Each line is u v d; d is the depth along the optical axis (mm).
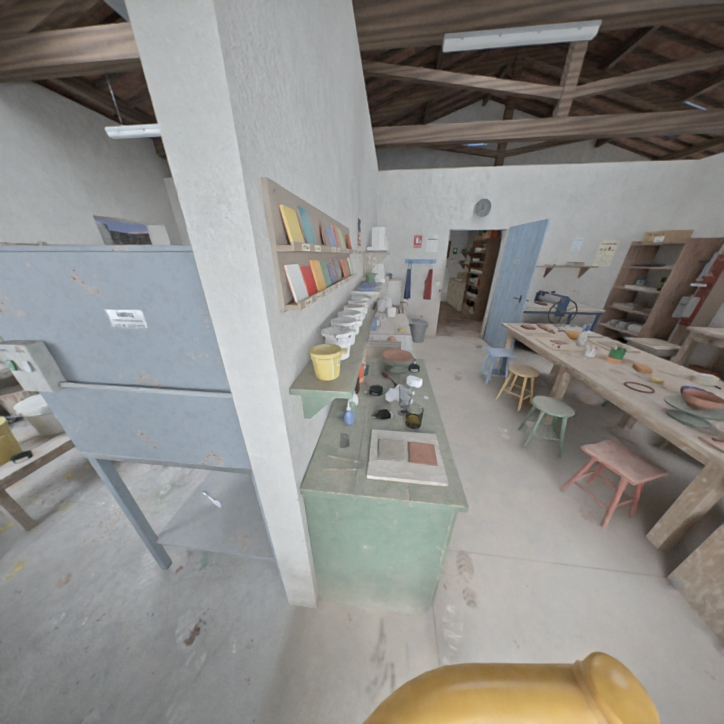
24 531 1536
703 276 3140
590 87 3377
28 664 1041
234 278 541
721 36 3832
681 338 3462
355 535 956
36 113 2845
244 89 448
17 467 1478
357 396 1286
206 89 408
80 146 3255
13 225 2713
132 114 3583
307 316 857
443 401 2917
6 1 2229
